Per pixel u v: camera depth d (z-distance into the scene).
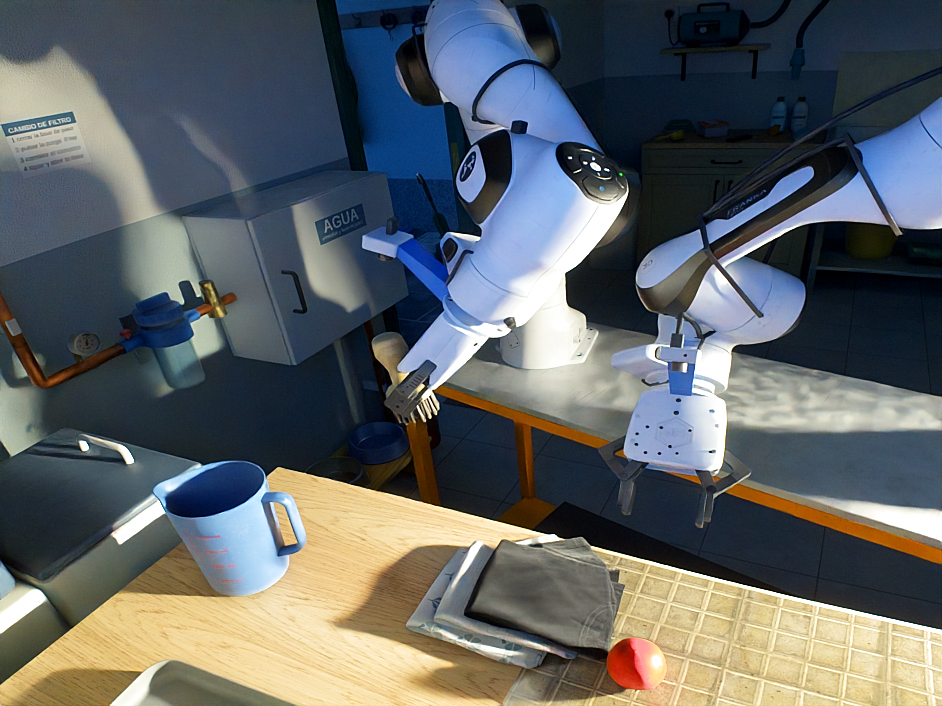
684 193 3.629
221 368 1.773
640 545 1.569
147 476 1.059
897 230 0.585
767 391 1.142
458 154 3.052
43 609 0.879
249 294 1.632
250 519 0.782
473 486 2.281
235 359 1.810
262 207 1.597
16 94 1.209
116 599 0.848
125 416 1.550
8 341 1.288
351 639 0.766
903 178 0.549
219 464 0.847
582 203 0.523
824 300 3.450
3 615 0.836
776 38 3.427
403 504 0.975
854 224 3.410
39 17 1.217
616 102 3.952
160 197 1.525
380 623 0.783
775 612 0.750
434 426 2.461
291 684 0.717
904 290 3.485
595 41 3.678
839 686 0.658
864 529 0.861
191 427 1.724
